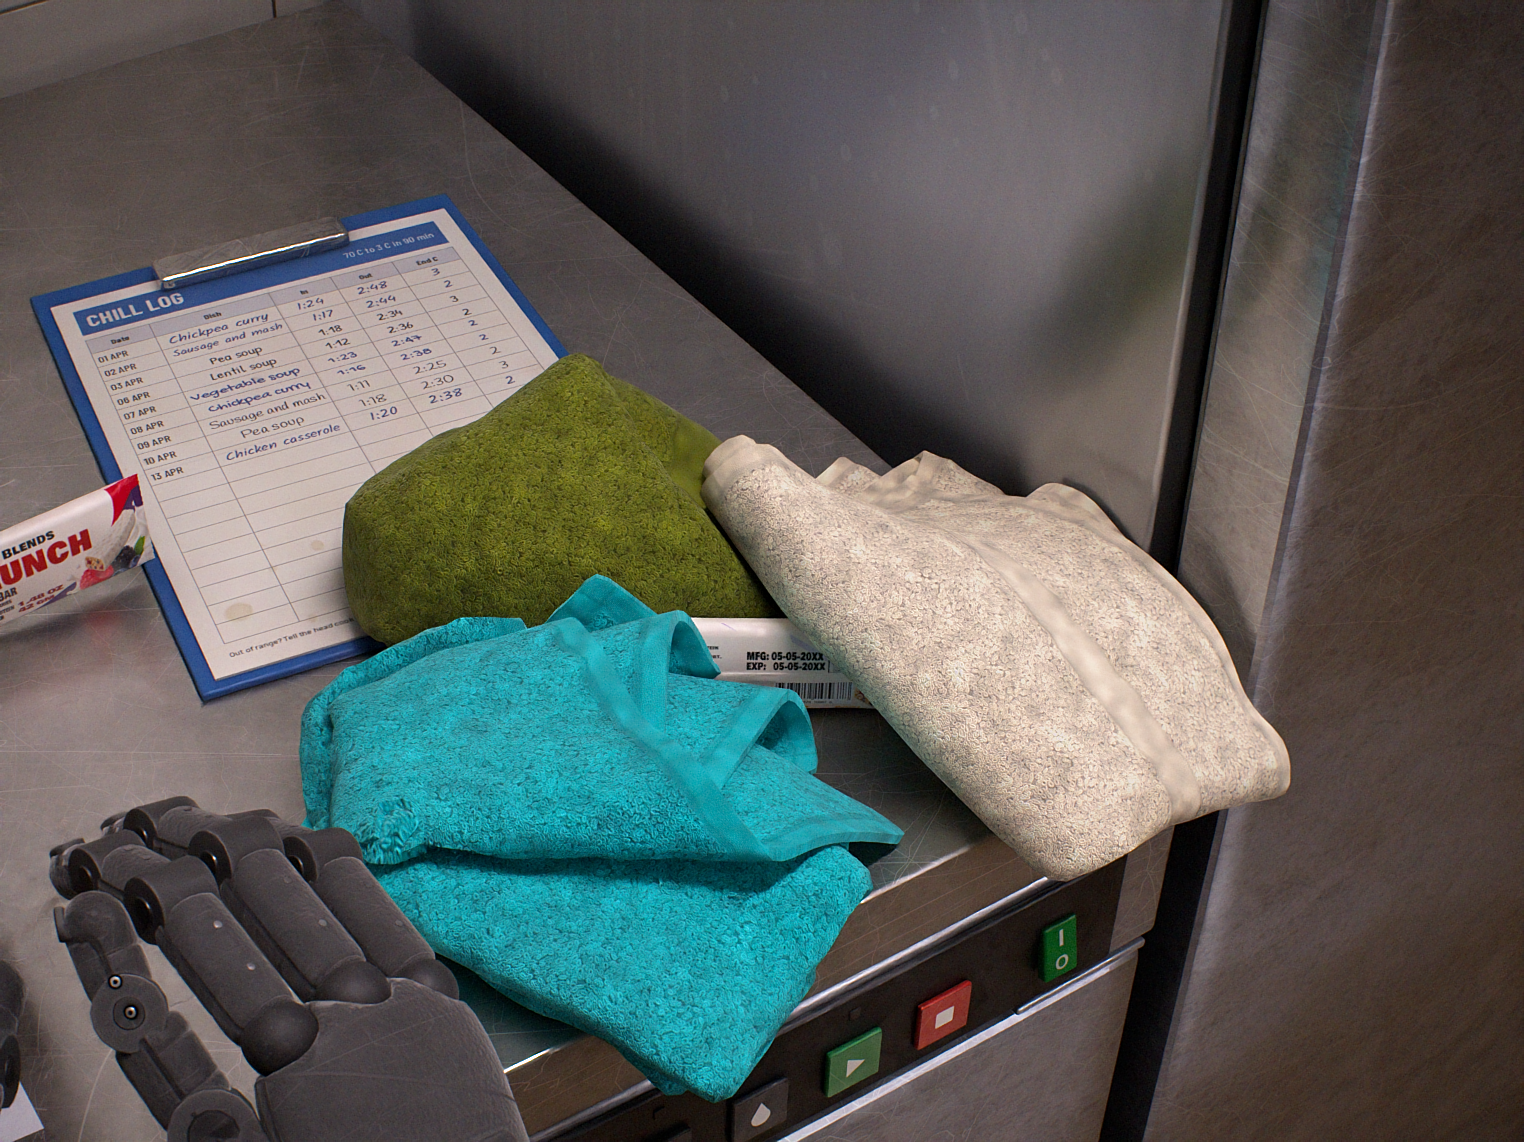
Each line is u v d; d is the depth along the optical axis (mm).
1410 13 732
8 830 834
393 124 1256
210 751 871
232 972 526
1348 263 787
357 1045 526
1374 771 1011
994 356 974
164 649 915
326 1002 534
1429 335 844
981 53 909
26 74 1404
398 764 785
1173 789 842
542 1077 771
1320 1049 1152
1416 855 1090
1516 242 846
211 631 917
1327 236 783
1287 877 1017
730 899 779
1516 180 823
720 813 761
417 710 811
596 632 843
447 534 875
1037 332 942
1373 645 946
